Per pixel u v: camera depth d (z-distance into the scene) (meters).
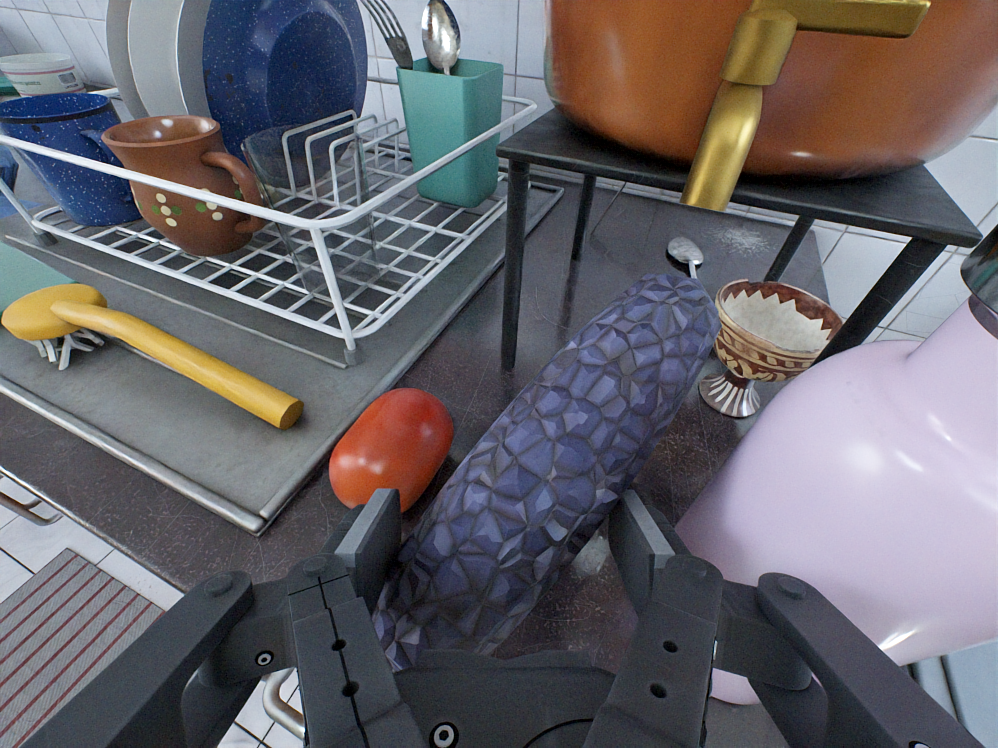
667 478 0.251
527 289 0.389
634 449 0.121
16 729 0.799
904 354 0.100
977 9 0.120
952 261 0.467
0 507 1.113
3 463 0.242
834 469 0.092
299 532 0.219
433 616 0.111
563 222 0.491
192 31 0.338
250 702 0.845
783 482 0.103
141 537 0.215
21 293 0.336
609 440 0.118
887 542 0.085
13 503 0.550
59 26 0.804
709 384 0.299
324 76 0.421
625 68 0.161
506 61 0.524
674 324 0.127
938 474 0.079
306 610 0.082
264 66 0.361
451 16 0.399
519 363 0.317
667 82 0.154
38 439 0.254
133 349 0.305
